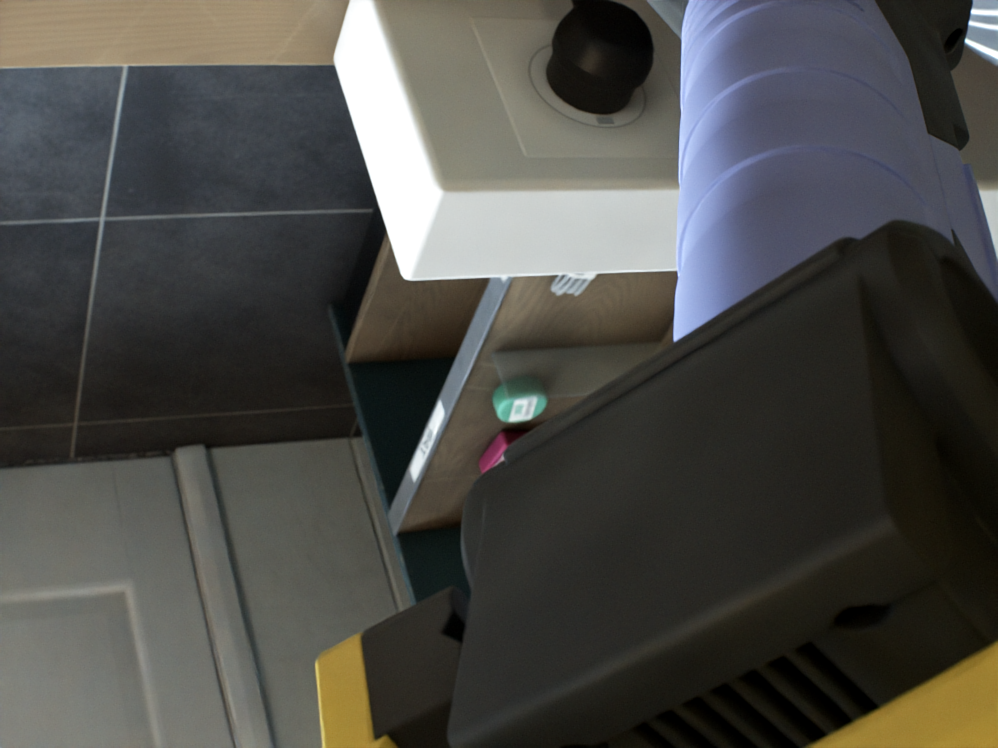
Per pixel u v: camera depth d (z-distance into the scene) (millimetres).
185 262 2240
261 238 2246
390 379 2359
